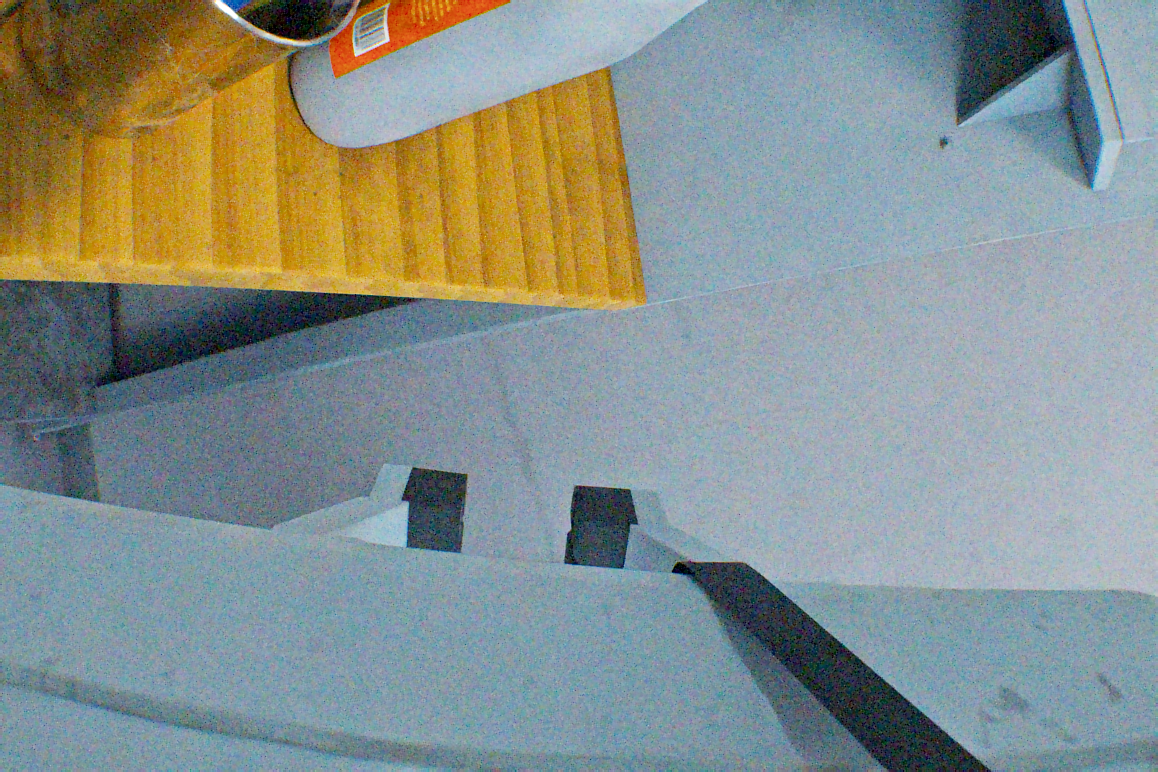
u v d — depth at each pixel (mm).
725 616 99
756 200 612
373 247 407
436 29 324
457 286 461
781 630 90
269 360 791
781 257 605
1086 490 518
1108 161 412
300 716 73
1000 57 520
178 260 309
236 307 897
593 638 92
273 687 76
